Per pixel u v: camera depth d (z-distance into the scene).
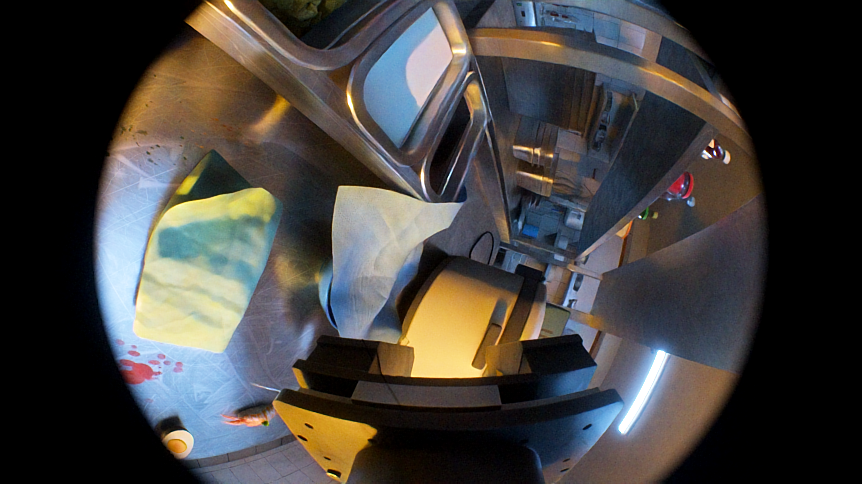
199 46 0.057
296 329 0.242
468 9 1.017
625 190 0.545
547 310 0.724
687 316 0.296
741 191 0.534
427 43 0.163
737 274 0.156
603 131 2.122
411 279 0.473
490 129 0.460
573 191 2.922
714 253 0.246
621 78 0.150
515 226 1.235
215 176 0.115
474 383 0.060
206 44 0.061
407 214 0.245
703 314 0.239
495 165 0.555
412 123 0.198
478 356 0.384
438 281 0.494
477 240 0.833
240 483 0.570
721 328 0.166
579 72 0.293
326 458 0.056
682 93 0.106
